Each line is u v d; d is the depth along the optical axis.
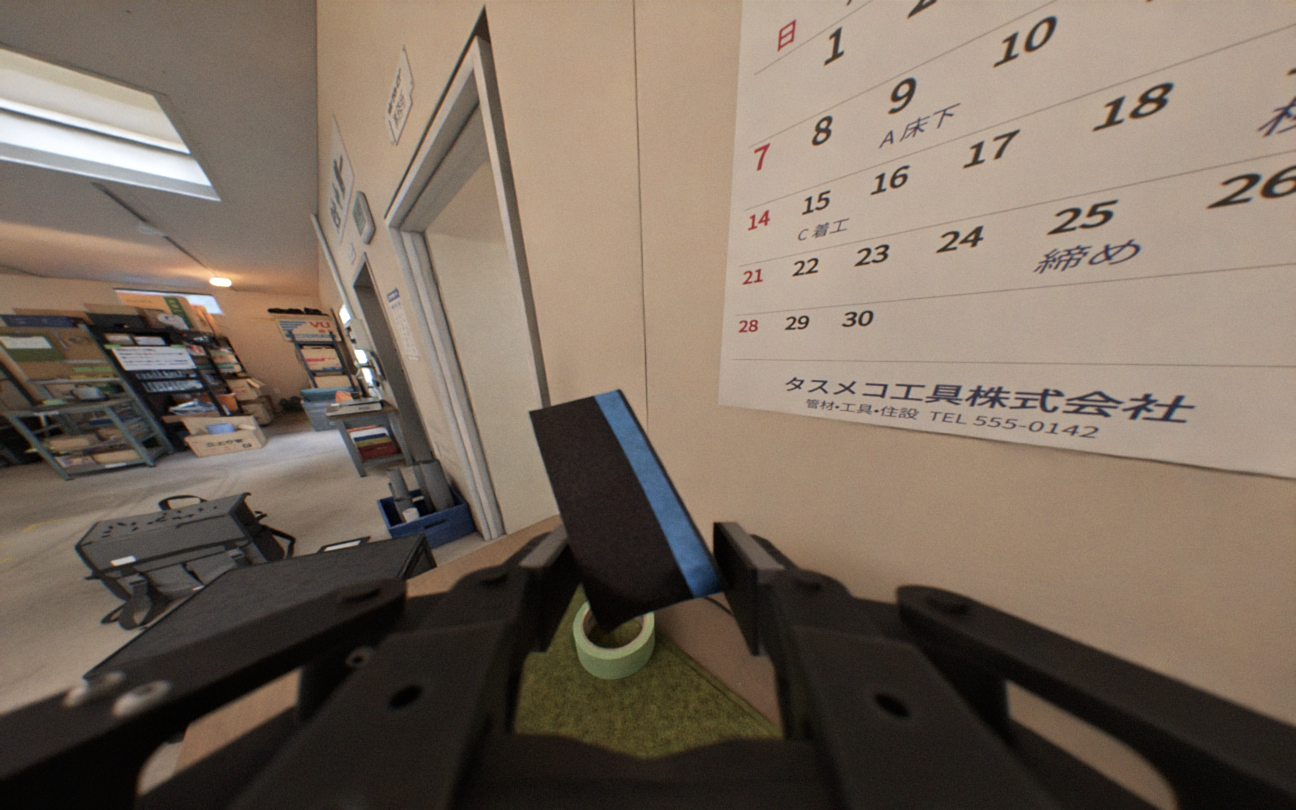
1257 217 0.144
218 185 1.923
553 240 0.511
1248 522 0.171
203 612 0.892
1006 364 0.211
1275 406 0.154
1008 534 0.240
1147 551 0.197
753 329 0.323
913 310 0.235
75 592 1.404
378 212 1.185
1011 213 0.191
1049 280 0.189
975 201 0.199
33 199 2.062
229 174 1.818
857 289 0.254
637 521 0.075
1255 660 0.183
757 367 0.333
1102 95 0.160
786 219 0.273
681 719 0.308
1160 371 0.173
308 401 4.134
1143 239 0.164
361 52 0.819
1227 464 0.167
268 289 5.034
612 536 0.073
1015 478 0.228
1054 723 0.256
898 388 0.255
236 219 2.422
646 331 0.432
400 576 1.020
